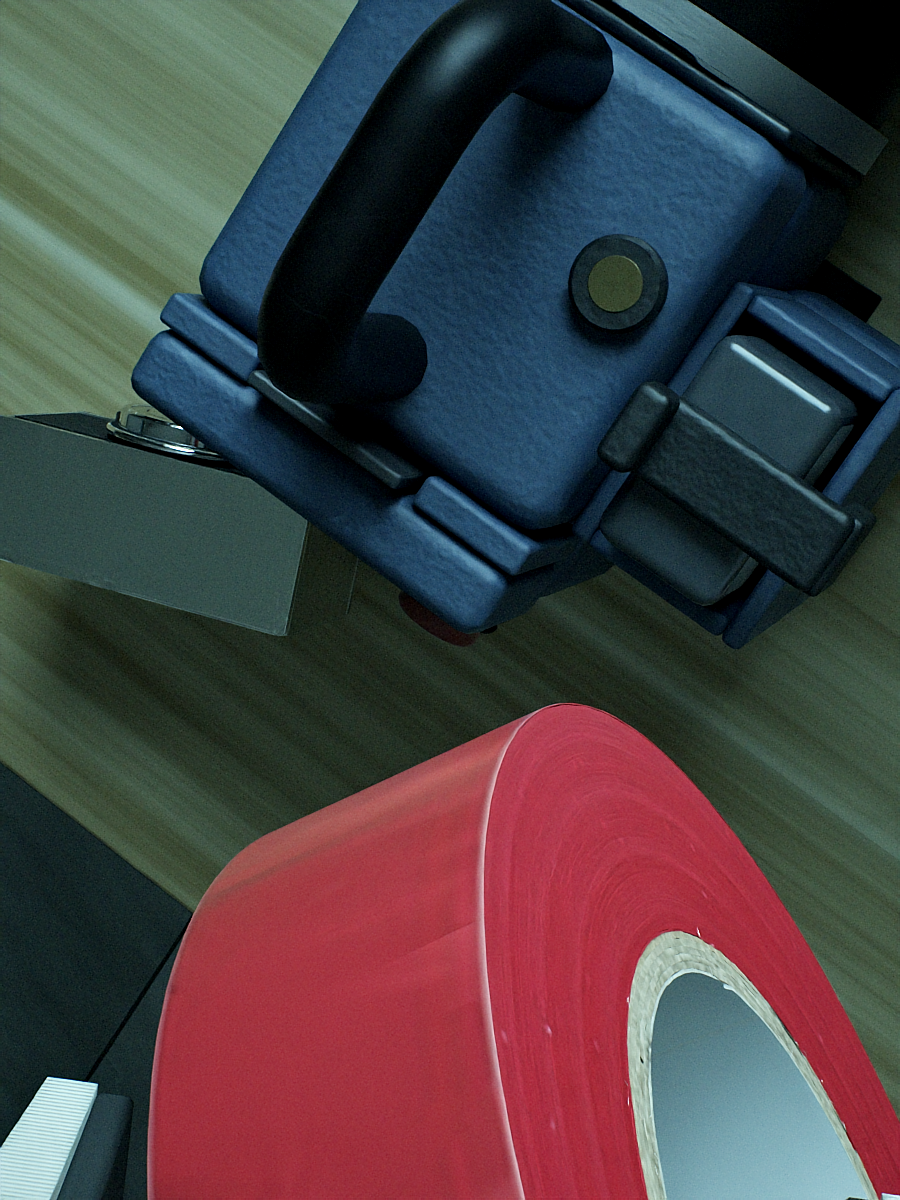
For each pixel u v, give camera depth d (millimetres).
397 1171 95
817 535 253
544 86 241
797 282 314
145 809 380
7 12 371
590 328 263
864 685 342
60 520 337
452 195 266
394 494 274
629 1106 108
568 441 265
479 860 105
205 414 278
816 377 269
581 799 122
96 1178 105
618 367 263
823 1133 140
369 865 110
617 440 253
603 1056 108
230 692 373
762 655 346
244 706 372
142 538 334
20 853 1411
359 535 274
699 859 139
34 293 375
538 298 264
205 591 331
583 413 264
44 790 385
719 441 255
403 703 364
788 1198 142
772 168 257
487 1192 93
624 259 258
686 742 351
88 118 369
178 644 375
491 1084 95
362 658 365
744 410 258
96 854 1395
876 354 299
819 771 345
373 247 228
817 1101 140
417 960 102
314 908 109
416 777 119
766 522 255
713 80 259
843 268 336
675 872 133
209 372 278
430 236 267
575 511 277
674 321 262
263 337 236
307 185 271
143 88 366
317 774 370
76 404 375
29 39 371
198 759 376
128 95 367
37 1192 101
